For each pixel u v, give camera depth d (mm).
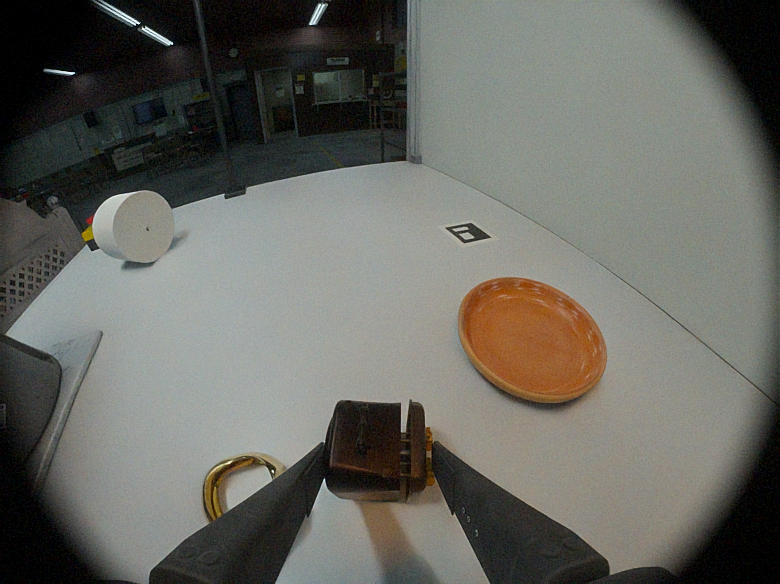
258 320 289
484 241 418
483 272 353
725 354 199
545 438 178
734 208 169
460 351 254
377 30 6549
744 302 175
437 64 575
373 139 5640
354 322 287
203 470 157
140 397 199
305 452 179
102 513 113
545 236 438
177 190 3568
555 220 437
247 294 325
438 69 580
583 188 362
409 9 537
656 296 287
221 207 586
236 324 283
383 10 5938
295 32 6918
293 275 354
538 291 291
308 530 134
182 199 3112
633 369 216
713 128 164
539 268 360
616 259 340
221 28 5917
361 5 6963
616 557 100
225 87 7211
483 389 220
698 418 159
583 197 368
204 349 253
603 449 161
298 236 441
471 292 278
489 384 223
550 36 297
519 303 293
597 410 189
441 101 622
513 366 226
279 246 417
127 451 156
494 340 251
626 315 278
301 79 5850
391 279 344
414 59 629
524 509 60
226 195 626
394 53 6162
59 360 208
